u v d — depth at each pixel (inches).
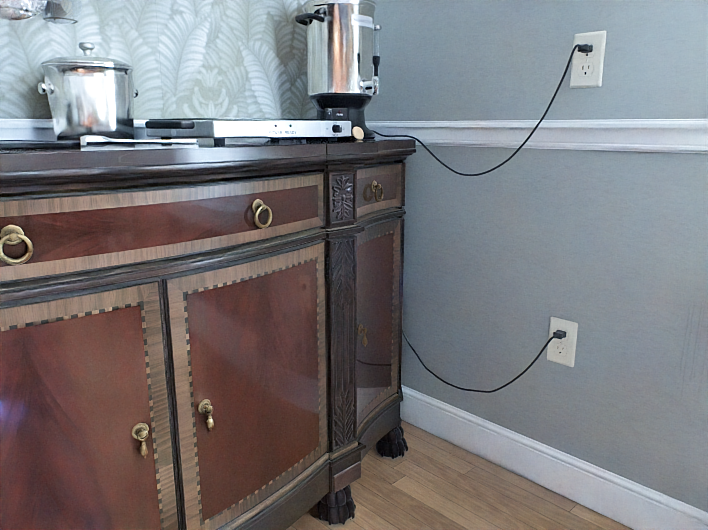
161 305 34.72
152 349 34.78
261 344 41.23
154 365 35.05
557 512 54.38
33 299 30.35
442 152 61.06
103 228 31.56
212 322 37.55
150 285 33.99
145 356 34.54
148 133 46.53
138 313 33.77
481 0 54.84
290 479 46.19
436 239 63.59
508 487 58.15
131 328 33.64
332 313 47.51
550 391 56.48
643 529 51.40
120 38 48.01
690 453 47.94
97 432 33.41
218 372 38.57
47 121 44.79
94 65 38.56
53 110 39.73
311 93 55.00
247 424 41.32
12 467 30.97
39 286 29.92
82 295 31.45
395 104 64.62
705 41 42.35
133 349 33.95
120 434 34.35
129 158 30.67
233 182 37.05
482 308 60.68
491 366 61.08
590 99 49.03
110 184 31.06
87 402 32.73
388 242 56.17
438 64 59.58
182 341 36.13
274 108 60.00
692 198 44.68
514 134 54.26
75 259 30.91
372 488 57.99
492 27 54.49
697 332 46.01
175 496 37.72
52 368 31.21
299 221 42.84
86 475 33.47
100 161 29.72
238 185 37.44
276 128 43.09
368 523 52.88
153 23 49.72
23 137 43.90
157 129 45.29
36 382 30.85
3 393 30.01
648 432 50.18
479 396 62.91
